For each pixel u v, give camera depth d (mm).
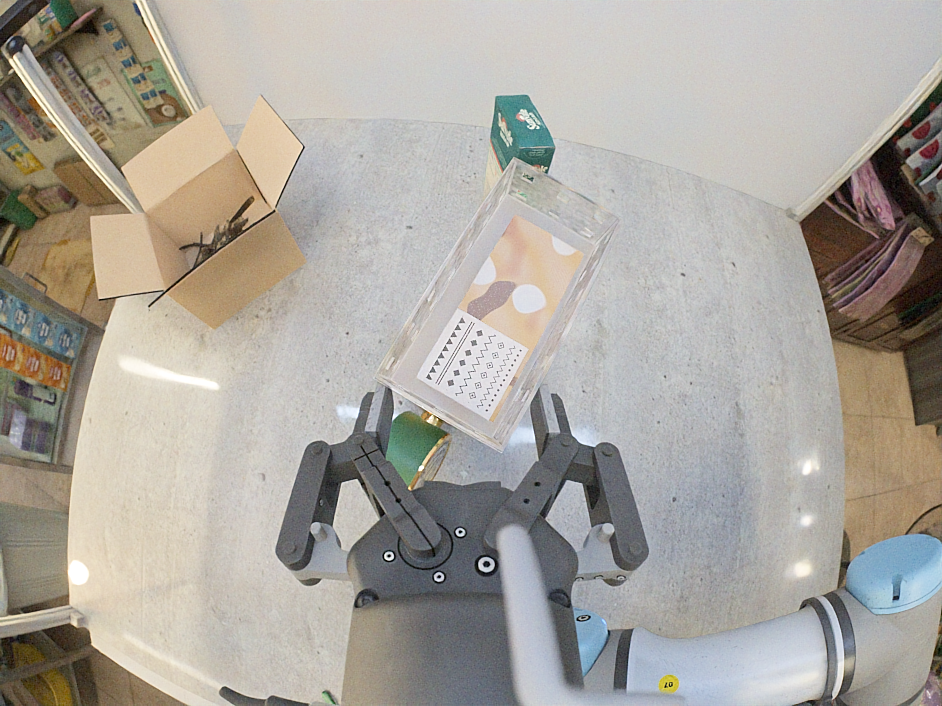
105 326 1224
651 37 354
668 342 458
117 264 287
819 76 298
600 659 168
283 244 404
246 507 359
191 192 386
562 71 440
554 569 114
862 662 78
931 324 848
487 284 235
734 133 460
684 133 494
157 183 348
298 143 320
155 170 340
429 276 464
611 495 138
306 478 140
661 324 466
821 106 341
